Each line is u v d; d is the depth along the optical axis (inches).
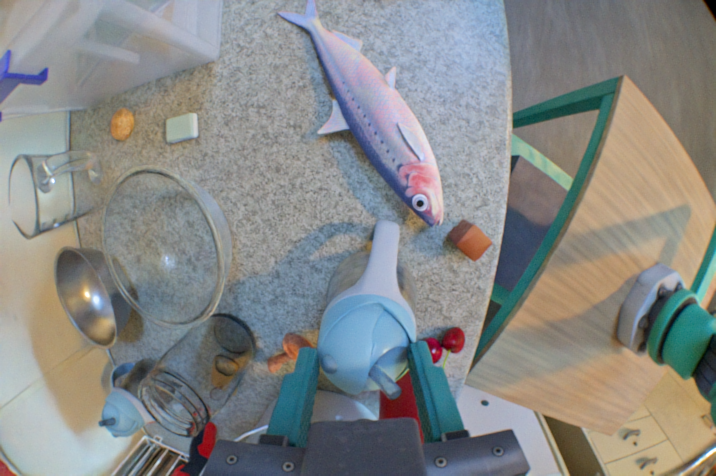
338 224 10.37
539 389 15.46
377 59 8.34
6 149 8.12
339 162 9.71
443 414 4.10
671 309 8.31
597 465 21.60
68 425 11.86
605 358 13.65
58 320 12.45
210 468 3.05
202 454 13.06
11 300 9.25
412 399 9.27
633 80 25.66
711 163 21.43
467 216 9.31
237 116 9.89
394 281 7.54
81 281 13.45
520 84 33.49
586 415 15.22
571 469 26.91
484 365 15.77
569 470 27.27
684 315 7.37
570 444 29.91
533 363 15.02
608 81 10.07
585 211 11.79
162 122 10.54
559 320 13.86
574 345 14.02
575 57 28.77
